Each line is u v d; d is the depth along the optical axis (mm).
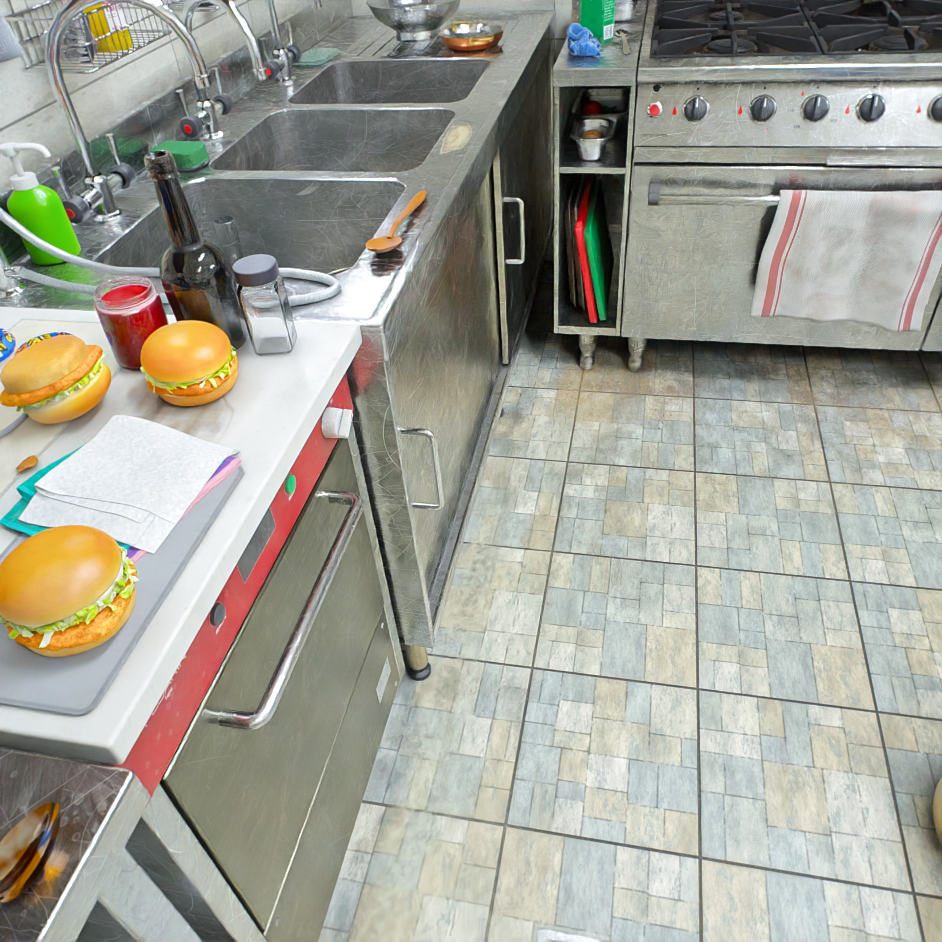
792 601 1712
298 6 2236
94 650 644
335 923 1279
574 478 2059
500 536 1917
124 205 1422
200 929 893
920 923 1226
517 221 2103
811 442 2108
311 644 1034
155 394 931
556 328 2314
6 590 606
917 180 1825
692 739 1482
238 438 856
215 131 1667
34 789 559
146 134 1552
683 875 1300
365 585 1235
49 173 1310
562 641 1670
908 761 1423
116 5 1317
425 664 1598
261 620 882
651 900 1275
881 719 1488
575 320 2324
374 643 1320
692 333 2199
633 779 1430
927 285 1906
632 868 1314
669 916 1255
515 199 1878
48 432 885
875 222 1847
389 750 1505
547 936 1242
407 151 1819
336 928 1272
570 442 2175
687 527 1899
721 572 1786
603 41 1947
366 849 1365
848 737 1465
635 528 1908
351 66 2122
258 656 882
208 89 1753
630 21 2118
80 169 1381
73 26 1252
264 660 898
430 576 1556
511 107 1806
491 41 2114
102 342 1031
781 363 2395
